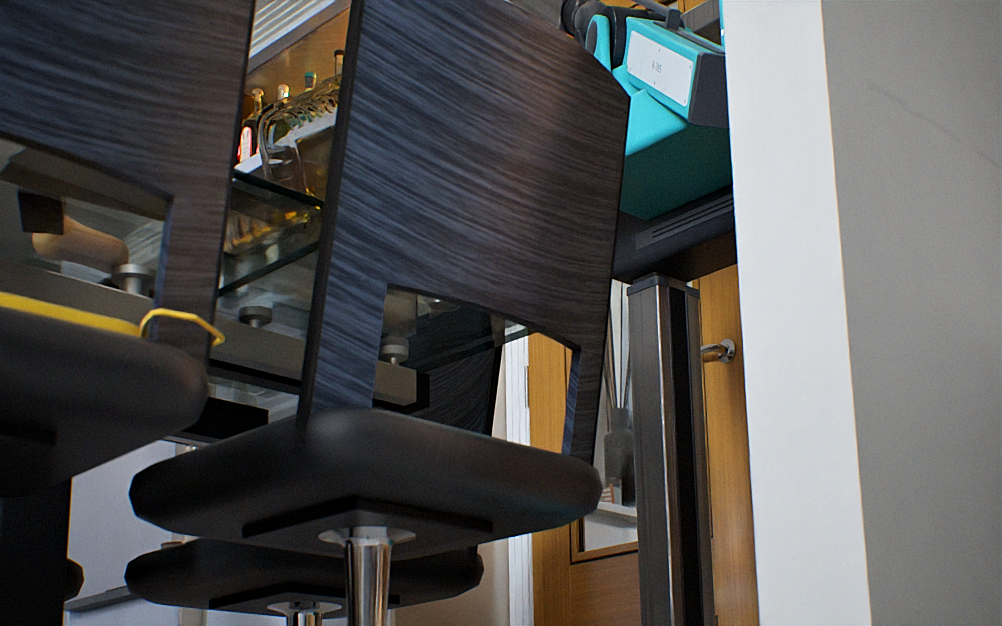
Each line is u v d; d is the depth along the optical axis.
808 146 1.501
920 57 1.679
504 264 1.600
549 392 3.701
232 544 2.013
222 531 1.723
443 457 1.510
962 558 1.512
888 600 1.384
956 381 1.583
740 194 1.556
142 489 1.648
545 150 1.653
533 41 1.639
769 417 1.478
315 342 1.459
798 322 1.472
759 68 1.567
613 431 4.454
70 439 1.301
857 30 1.573
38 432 1.262
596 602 3.461
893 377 1.479
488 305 1.581
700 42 2.209
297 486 1.505
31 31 1.174
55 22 1.188
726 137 2.282
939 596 1.460
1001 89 1.841
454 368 2.467
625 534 4.169
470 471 1.540
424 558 2.135
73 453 1.350
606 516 4.192
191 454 1.591
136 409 1.231
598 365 1.776
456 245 1.554
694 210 2.505
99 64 1.217
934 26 1.726
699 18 2.632
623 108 1.814
